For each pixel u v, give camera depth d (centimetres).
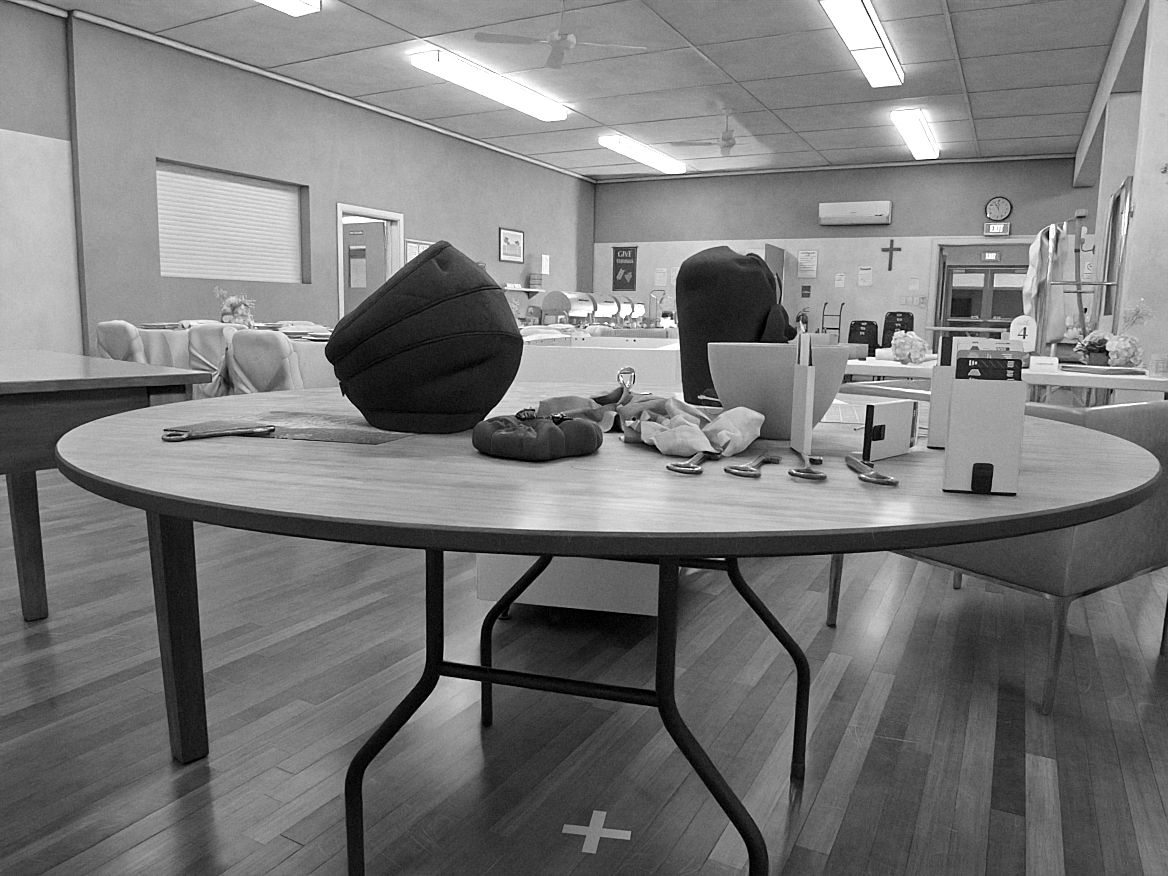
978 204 1141.6
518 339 105.3
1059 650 182.6
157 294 719.1
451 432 103.9
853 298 1240.7
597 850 134.9
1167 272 434.0
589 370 217.1
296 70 793.6
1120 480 77.4
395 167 975.7
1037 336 442.7
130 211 688.8
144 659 203.8
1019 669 209.1
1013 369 68.3
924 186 1172.3
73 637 215.7
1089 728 178.0
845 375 1200.1
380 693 189.7
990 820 144.2
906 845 137.1
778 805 148.6
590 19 645.2
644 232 1390.0
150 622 228.2
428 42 704.8
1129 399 450.4
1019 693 195.3
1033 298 384.0
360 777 116.1
